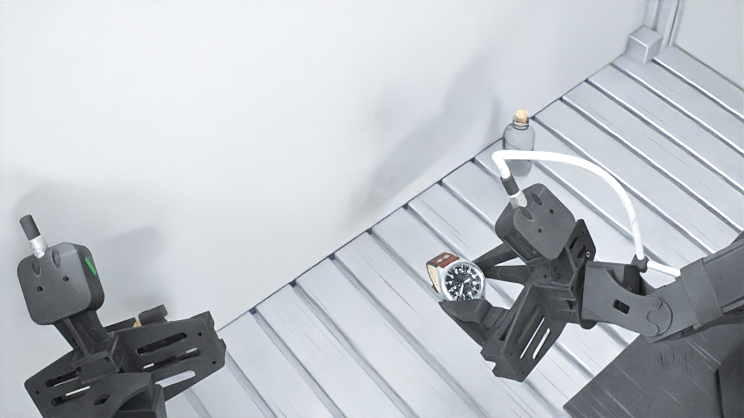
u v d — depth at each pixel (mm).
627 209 523
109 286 660
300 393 764
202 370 511
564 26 891
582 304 554
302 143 713
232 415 754
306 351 794
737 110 958
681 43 1039
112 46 509
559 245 522
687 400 686
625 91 997
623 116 968
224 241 729
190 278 730
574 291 546
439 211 896
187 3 528
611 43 1003
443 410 738
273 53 616
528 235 513
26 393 672
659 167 909
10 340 616
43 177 538
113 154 571
